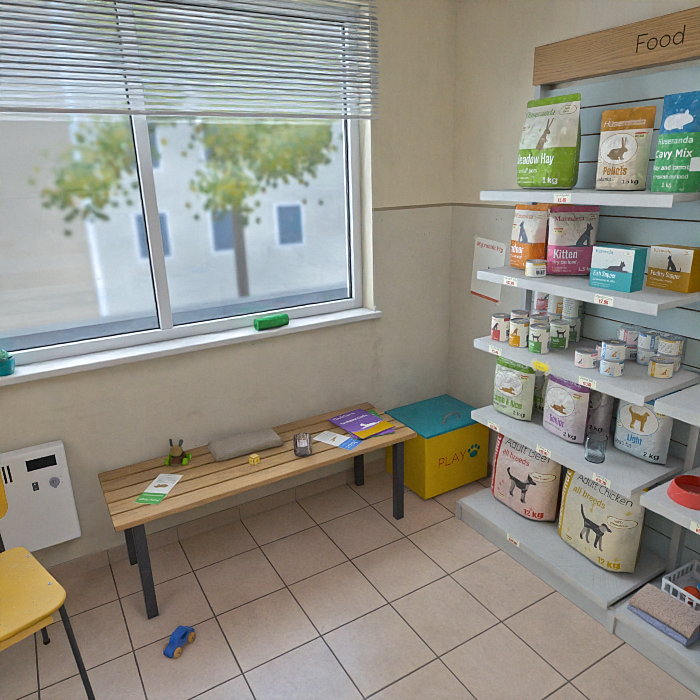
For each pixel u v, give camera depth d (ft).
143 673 6.234
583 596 6.877
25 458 6.843
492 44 8.217
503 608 6.994
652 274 6.264
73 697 5.972
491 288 9.124
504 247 8.719
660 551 7.240
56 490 7.125
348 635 6.659
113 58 6.441
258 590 7.421
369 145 8.537
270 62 7.359
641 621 6.233
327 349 9.017
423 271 9.624
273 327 8.463
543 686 5.934
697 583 6.752
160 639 6.691
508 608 6.992
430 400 10.186
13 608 5.193
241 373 8.345
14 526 6.973
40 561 7.517
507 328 7.727
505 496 8.295
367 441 8.216
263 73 7.342
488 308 9.267
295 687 6.009
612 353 6.287
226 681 6.112
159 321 7.934
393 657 6.341
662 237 6.490
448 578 7.532
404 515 8.927
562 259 6.947
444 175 9.351
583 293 6.239
